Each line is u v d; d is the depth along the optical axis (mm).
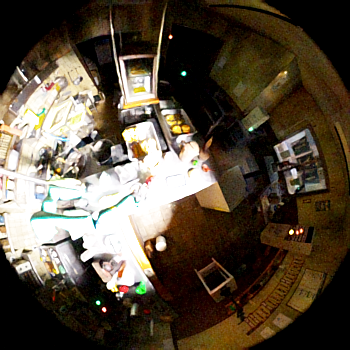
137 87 761
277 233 1383
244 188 1099
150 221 1531
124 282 432
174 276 1277
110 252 541
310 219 798
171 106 996
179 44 1855
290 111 1004
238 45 589
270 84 668
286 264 623
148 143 828
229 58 921
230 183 1065
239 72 968
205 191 1375
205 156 866
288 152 1422
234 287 731
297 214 1214
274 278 562
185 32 1321
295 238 819
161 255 1384
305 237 607
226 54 901
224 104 1530
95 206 623
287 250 883
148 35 543
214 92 1550
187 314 595
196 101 2116
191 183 853
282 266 660
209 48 2070
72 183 502
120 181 709
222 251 1600
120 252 565
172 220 1612
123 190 717
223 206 1069
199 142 989
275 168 1133
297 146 1193
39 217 100
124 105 728
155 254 1249
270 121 1629
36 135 373
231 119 1672
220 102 1516
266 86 726
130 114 1094
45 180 276
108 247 548
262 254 1270
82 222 211
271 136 1761
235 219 1860
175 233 1556
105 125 1798
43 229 100
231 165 2206
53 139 800
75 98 1024
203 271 1224
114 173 733
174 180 826
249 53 570
